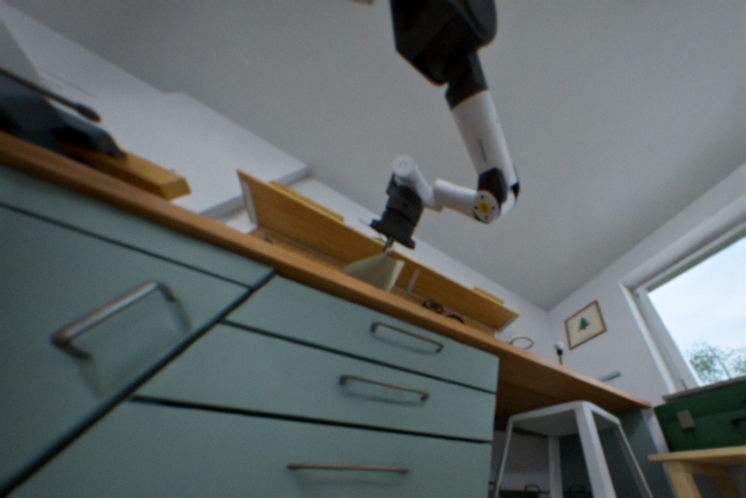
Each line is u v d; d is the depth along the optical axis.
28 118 0.280
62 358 0.228
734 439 0.562
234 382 0.294
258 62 0.957
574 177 1.308
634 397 1.017
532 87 1.014
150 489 0.223
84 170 0.291
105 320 0.256
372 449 0.348
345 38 0.905
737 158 1.229
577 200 1.414
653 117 1.094
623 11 0.850
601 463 0.463
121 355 0.251
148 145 0.846
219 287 0.332
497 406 1.082
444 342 0.536
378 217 1.495
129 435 0.230
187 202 0.832
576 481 1.219
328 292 0.446
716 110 1.073
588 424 0.526
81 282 0.259
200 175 0.904
